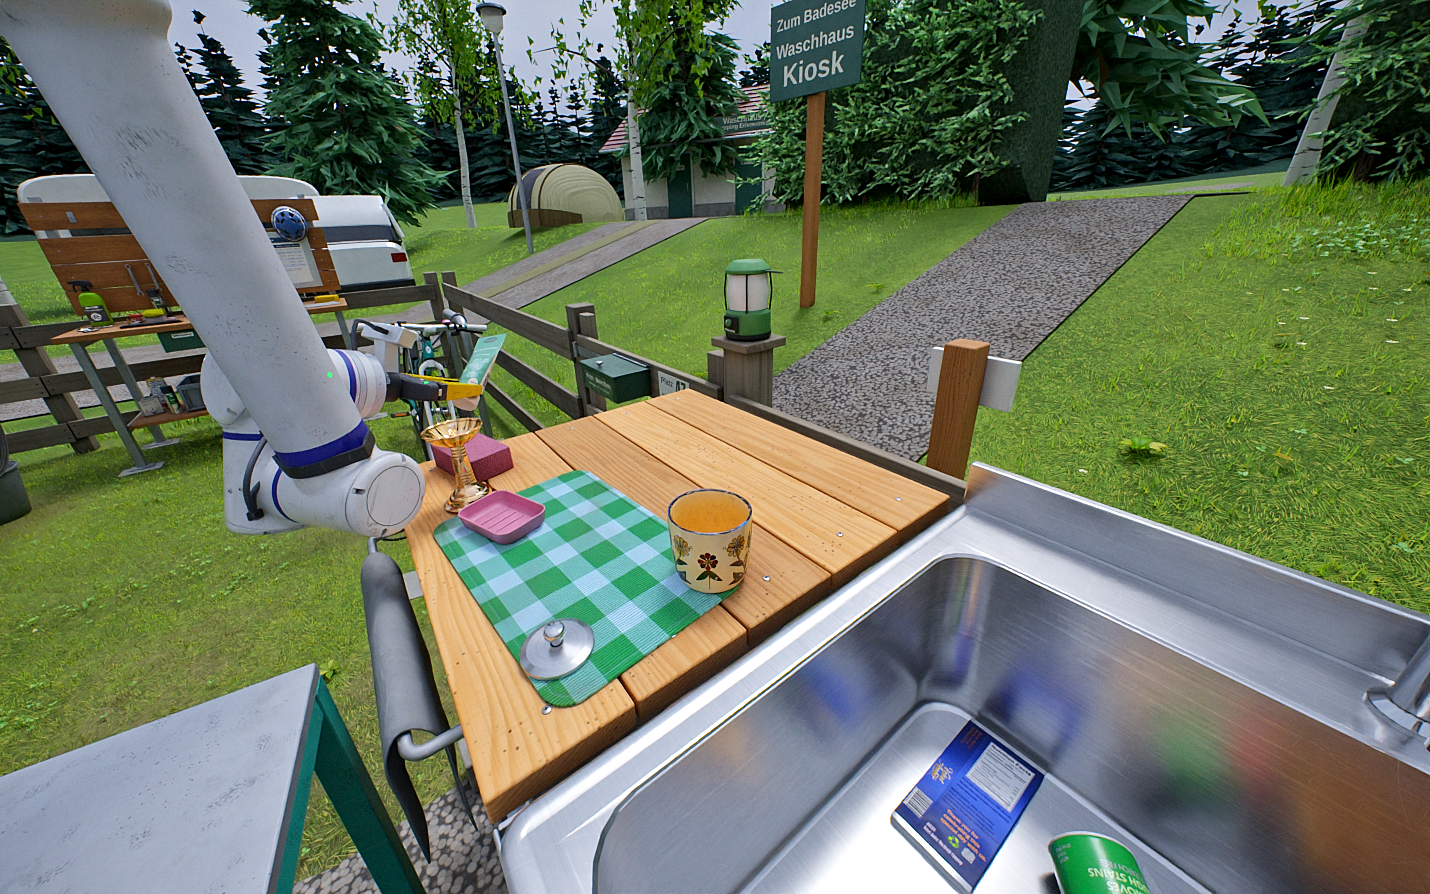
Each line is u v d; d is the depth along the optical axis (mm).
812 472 737
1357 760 349
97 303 2790
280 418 486
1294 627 418
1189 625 441
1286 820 386
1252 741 393
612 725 389
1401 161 2815
